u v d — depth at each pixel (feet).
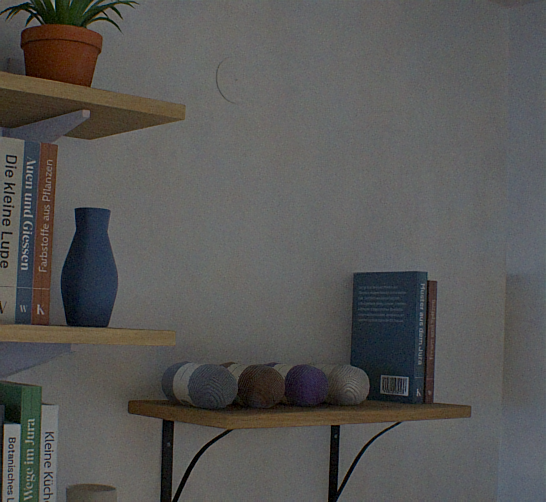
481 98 7.915
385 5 7.283
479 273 7.830
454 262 7.652
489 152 7.952
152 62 6.042
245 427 5.257
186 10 6.204
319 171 6.837
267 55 6.589
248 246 6.449
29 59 4.987
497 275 7.967
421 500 7.369
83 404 5.692
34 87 4.554
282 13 6.679
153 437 5.971
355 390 6.047
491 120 7.983
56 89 4.623
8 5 5.465
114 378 5.823
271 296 6.552
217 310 6.287
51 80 4.610
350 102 7.033
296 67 6.739
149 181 6.009
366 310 6.737
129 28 5.948
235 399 5.770
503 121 8.078
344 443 6.909
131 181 5.932
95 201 5.781
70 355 5.652
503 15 8.137
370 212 7.119
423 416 6.082
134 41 5.967
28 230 4.607
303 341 6.707
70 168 5.687
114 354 5.828
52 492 4.634
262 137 6.544
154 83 6.048
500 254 7.998
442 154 7.605
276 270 6.584
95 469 5.723
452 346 7.613
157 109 4.963
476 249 7.816
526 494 7.715
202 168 6.248
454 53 7.735
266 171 6.556
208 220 6.265
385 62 7.261
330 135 6.908
